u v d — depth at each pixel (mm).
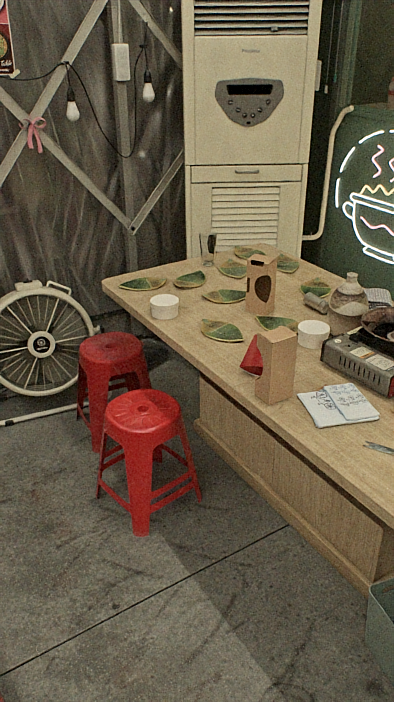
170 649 1967
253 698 1829
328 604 2111
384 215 3275
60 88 4230
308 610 2090
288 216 3099
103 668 1913
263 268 2295
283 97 2812
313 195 3704
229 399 2615
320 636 2005
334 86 3301
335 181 3513
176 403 2372
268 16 2668
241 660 1933
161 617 2068
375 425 1760
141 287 2619
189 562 2270
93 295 4381
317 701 1821
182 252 4405
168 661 1931
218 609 2094
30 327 3037
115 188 3906
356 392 1880
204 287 2634
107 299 4320
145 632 2020
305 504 2331
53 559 2287
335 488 2135
